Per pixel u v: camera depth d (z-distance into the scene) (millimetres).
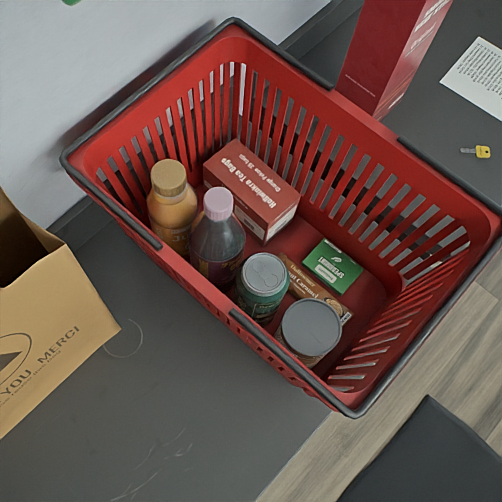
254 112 715
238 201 734
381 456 1549
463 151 860
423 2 613
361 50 731
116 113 581
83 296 570
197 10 628
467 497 1522
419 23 652
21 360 574
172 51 647
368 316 755
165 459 685
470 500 1519
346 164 846
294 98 645
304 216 798
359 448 1565
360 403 489
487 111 890
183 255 752
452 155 859
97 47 544
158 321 747
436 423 1583
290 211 749
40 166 608
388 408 1608
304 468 1541
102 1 506
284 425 704
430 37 743
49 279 490
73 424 696
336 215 742
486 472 1542
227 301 519
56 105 558
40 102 537
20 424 694
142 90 591
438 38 942
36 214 668
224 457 688
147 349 733
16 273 639
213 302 518
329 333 633
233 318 513
